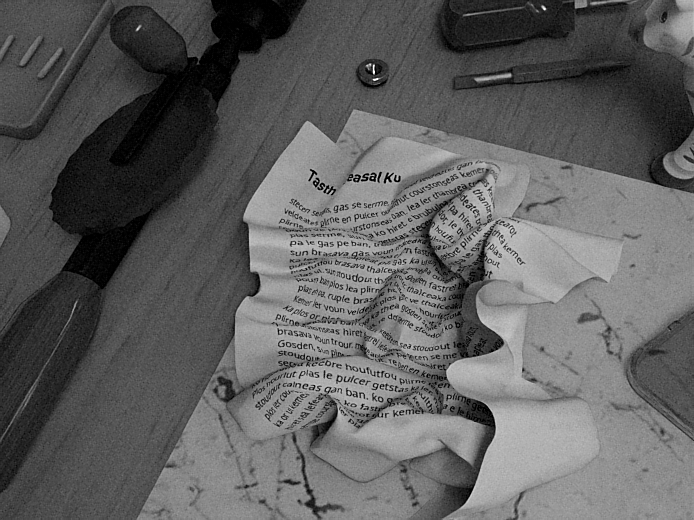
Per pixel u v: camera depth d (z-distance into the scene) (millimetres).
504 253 392
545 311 429
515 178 433
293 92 490
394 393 383
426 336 416
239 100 489
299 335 402
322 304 428
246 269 445
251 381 407
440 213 414
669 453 398
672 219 447
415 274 432
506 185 433
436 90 488
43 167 475
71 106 491
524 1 479
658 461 396
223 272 445
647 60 492
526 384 396
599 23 504
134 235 436
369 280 437
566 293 432
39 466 406
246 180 467
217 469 401
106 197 430
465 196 410
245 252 449
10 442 385
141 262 449
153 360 426
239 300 438
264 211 441
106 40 510
